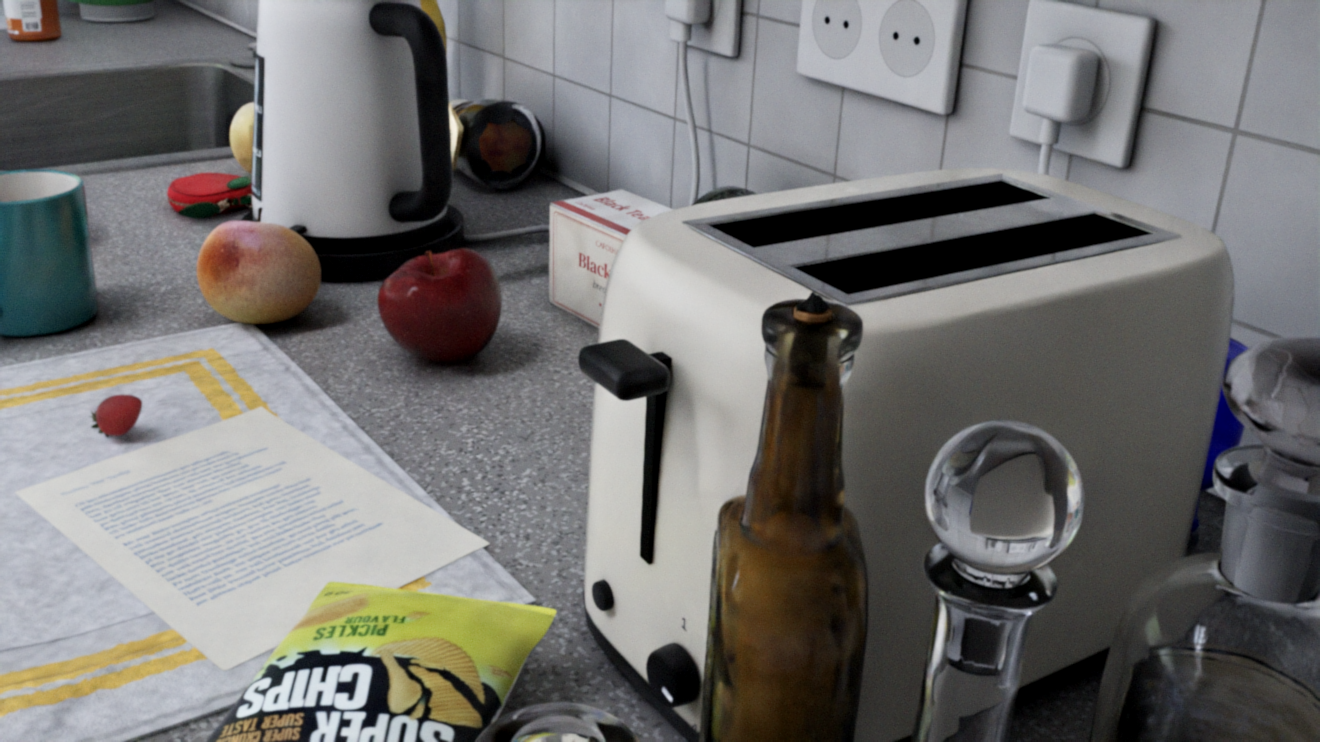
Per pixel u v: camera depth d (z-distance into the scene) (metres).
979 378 0.441
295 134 0.944
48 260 0.833
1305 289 0.650
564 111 1.217
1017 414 0.458
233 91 1.679
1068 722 0.530
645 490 0.488
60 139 1.640
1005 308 0.444
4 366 0.806
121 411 0.708
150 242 1.036
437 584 0.601
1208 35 0.665
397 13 0.898
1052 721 0.531
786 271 0.462
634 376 0.442
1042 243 0.540
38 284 0.835
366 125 0.945
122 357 0.822
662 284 0.471
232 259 0.846
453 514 0.664
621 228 0.869
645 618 0.510
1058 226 0.542
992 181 0.592
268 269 0.850
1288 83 0.635
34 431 0.723
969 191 0.586
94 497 0.658
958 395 0.438
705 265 0.467
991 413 0.450
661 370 0.448
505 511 0.669
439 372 0.826
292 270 0.860
